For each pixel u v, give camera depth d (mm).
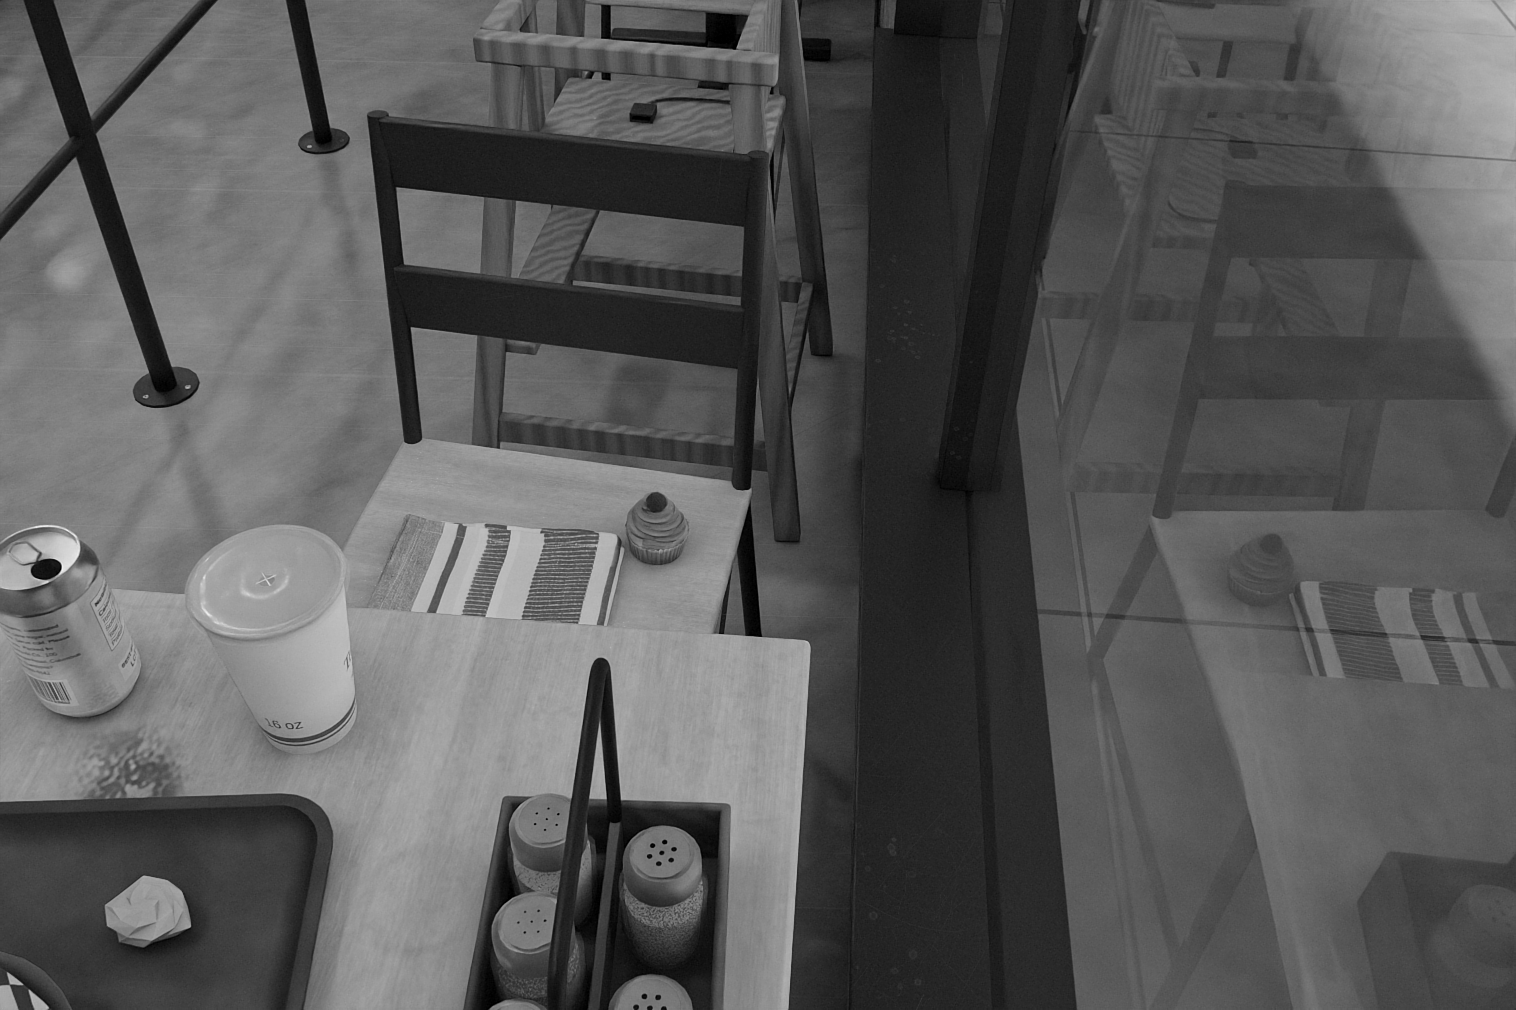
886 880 1025
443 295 1406
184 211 2738
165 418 2257
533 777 847
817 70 3269
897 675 1173
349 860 800
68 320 2455
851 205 2808
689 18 3474
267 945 755
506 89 1708
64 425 2238
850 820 1710
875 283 1616
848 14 3515
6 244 2637
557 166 1306
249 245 2649
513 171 1318
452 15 3459
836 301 2551
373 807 827
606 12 2860
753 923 776
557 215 2209
